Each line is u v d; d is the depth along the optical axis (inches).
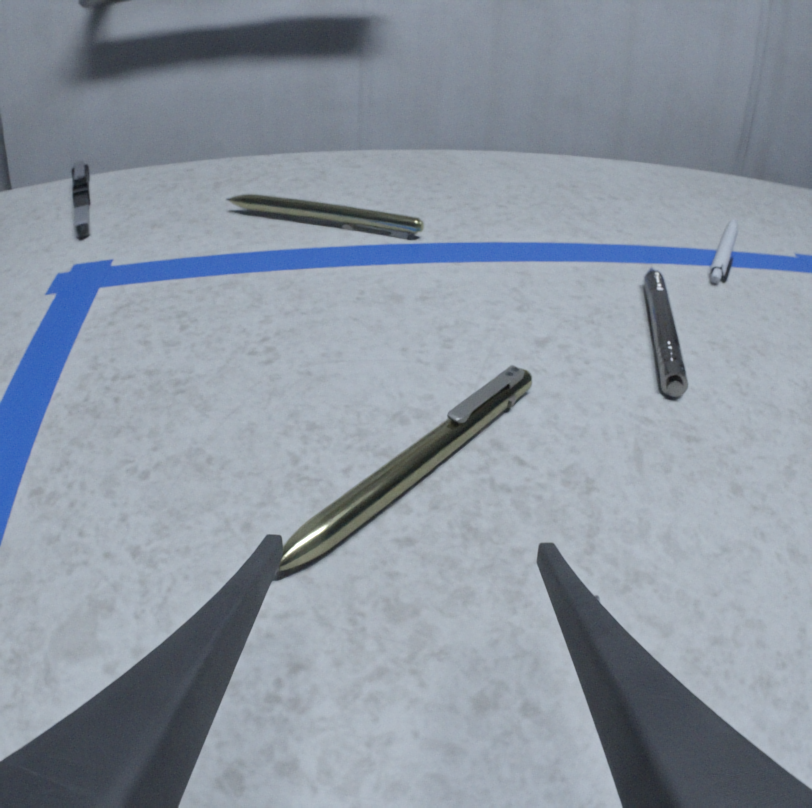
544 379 10.54
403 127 26.48
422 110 26.10
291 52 23.43
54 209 16.70
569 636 4.23
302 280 12.93
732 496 8.47
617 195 18.62
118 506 7.93
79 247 14.36
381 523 7.99
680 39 24.95
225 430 9.23
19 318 11.66
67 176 24.57
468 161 20.15
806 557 7.49
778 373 11.15
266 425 9.36
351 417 9.58
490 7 23.35
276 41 22.98
